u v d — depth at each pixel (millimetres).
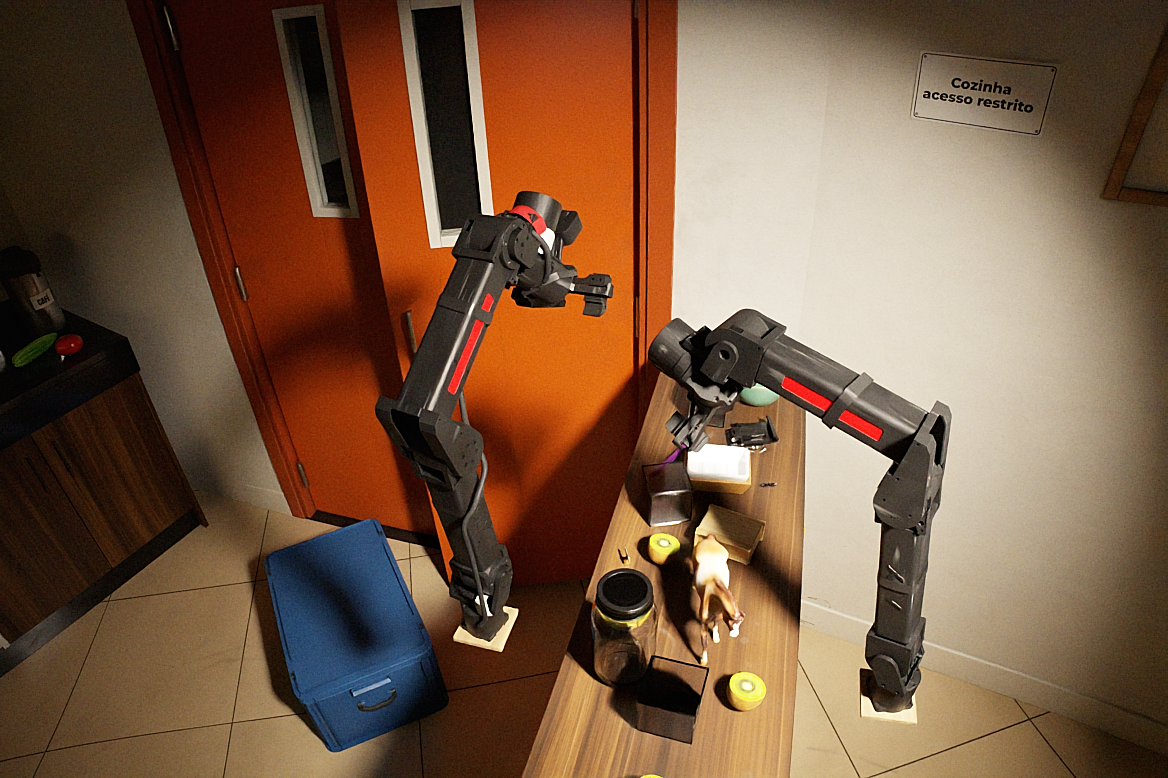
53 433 2012
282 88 1721
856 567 1949
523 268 853
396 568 2060
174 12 1670
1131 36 1025
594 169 1594
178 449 2730
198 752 1842
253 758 1832
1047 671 1769
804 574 2070
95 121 1899
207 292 2165
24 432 1903
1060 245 1247
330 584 2008
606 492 2166
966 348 1462
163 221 2047
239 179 1924
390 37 1377
